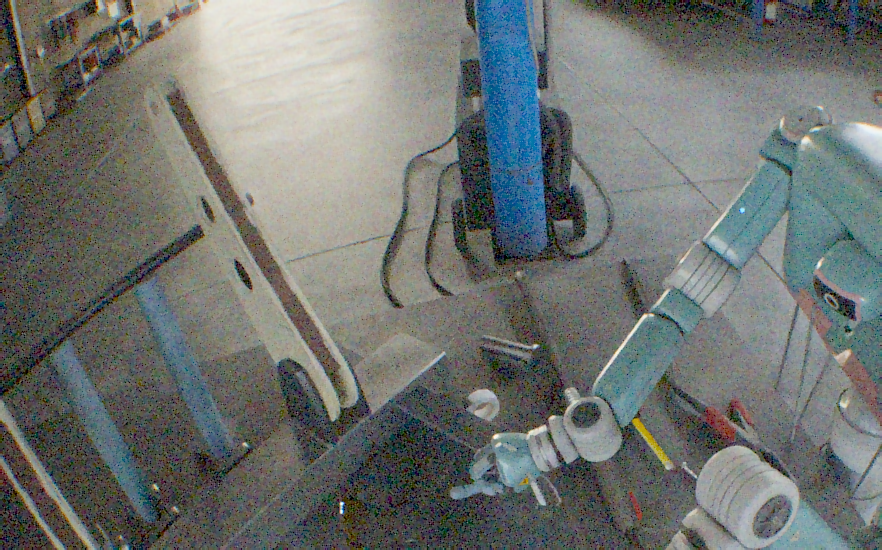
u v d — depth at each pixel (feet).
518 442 3.183
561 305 4.608
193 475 3.697
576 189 9.328
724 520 1.916
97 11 27.566
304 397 3.274
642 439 3.800
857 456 3.659
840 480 3.850
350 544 3.216
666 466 3.640
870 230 2.546
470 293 4.736
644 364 3.229
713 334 4.385
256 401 4.093
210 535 3.085
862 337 3.034
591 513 3.483
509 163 8.039
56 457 3.839
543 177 9.288
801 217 3.152
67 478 3.706
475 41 8.614
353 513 3.503
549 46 13.168
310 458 3.403
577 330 4.427
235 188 2.784
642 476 3.631
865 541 2.517
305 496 3.418
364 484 3.457
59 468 3.769
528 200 8.490
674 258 4.980
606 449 3.201
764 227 3.287
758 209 3.274
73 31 25.612
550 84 9.444
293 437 3.504
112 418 4.066
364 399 3.529
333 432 3.424
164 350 3.117
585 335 4.391
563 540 3.380
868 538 2.522
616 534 3.398
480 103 8.960
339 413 3.353
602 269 4.889
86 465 3.778
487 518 3.473
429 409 3.703
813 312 3.336
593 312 4.550
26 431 4.038
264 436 3.887
